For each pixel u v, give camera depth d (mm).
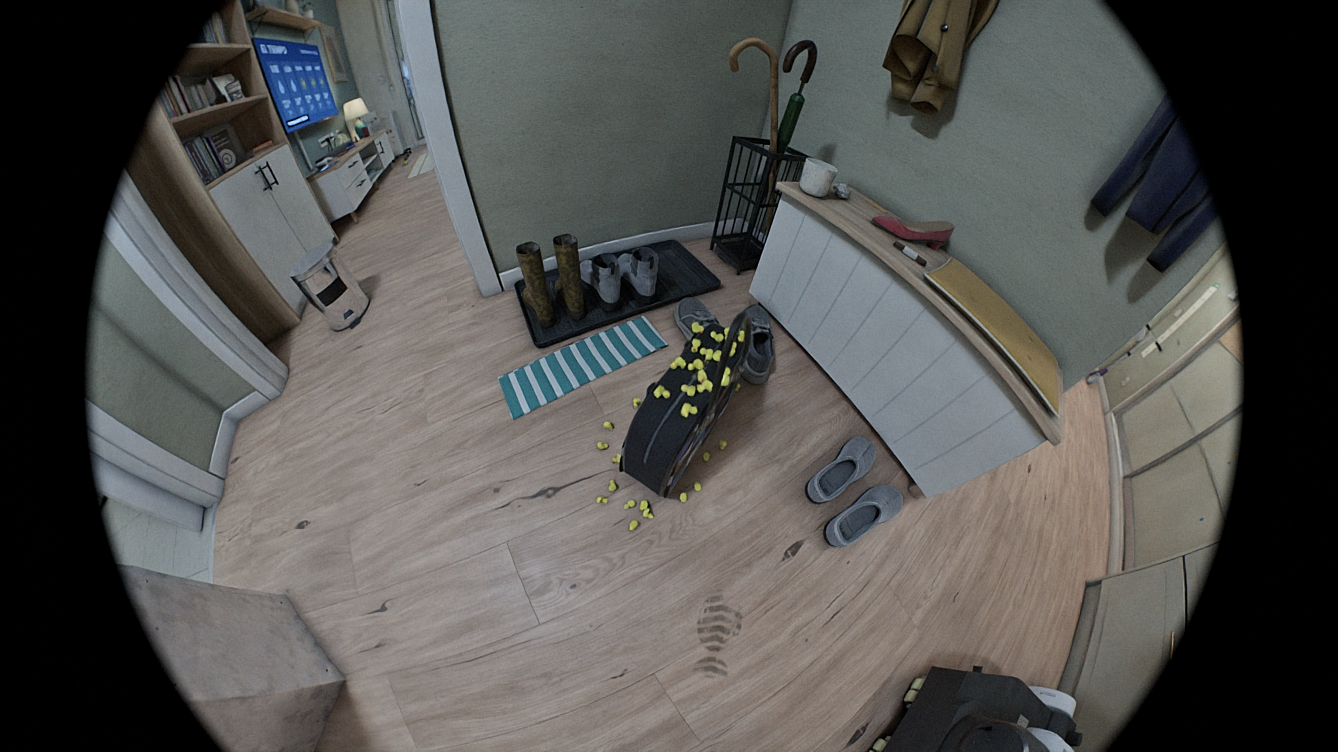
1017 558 535
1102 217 218
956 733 187
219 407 458
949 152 494
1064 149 234
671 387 489
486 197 740
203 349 341
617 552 580
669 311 1009
